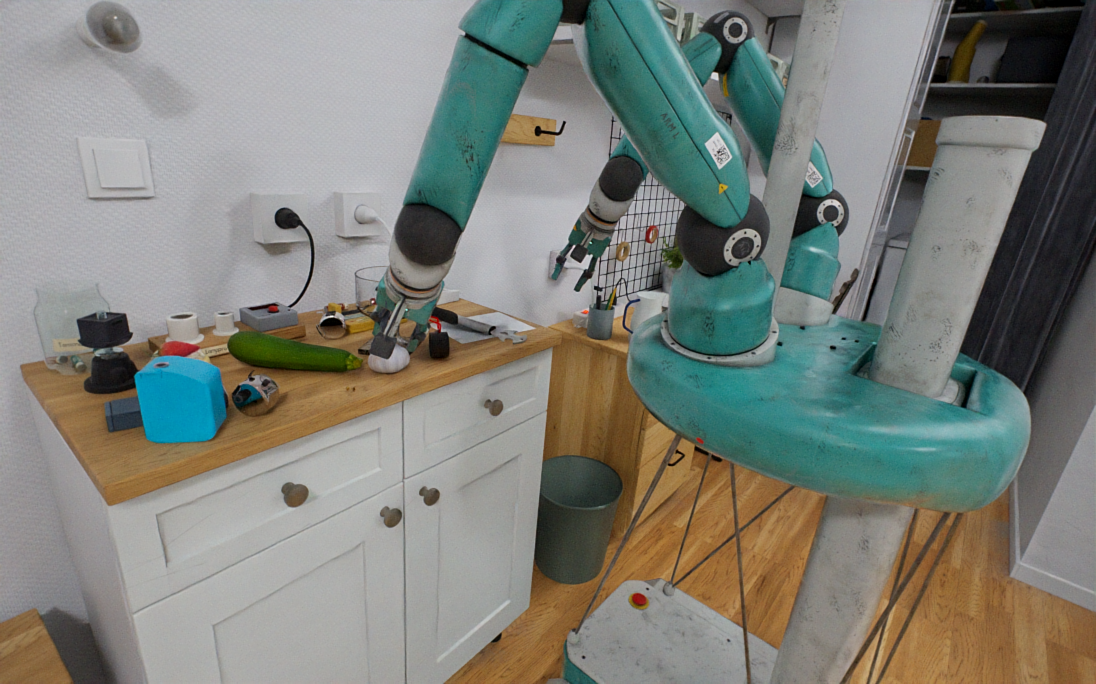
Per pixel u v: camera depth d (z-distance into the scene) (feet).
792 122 2.452
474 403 3.245
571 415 5.811
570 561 5.078
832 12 2.286
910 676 4.557
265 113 3.102
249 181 3.136
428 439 3.025
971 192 2.000
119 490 1.812
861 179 7.866
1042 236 7.654
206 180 2.966
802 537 6.145
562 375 5.768
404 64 3.685
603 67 1.671
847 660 2.679
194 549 2.162
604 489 5.538
